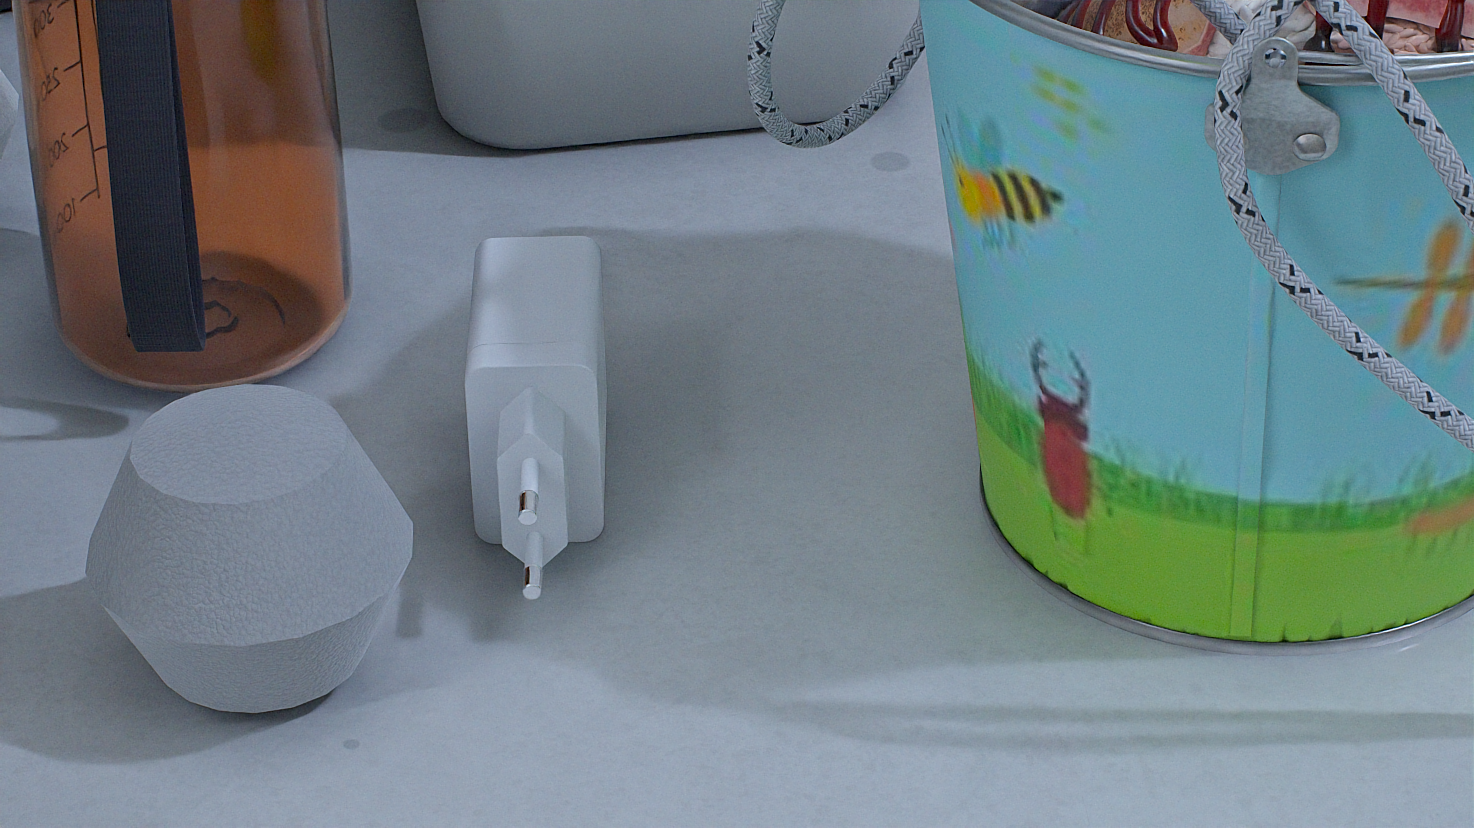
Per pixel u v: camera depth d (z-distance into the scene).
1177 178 0.730
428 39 0.978
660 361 0.903
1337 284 0.739
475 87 0.974
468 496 0.858
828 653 0.806
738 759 0.777
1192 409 0.765
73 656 0.810
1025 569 0.828
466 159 0.987
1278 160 0.718
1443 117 0.716
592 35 0.966
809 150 0.987
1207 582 0.793
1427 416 0.736
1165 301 0.750
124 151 0.834
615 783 0.771
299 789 0.771
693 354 0.906
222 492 0.757
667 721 0.788
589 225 0.957
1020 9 0.726
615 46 0.969
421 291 0.932
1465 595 0.812
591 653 0.808
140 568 0.763
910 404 0.886
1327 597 0.793
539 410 0.814
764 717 0.788
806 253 0.944
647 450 0.872
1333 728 0.781
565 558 0.837
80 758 0.781
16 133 1.003
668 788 0.769
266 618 0.759
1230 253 0.737
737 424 0.880
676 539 0.842
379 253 0.948
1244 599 0.793
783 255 0.943
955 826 0.757
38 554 0.842
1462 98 0.715
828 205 0.963
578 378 0.818
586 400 0.821
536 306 0.836
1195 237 0.737
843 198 0.966
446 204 0.967
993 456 0.824
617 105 0.980
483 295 0.841
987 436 0.824
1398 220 0.731
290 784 0.773
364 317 0.923
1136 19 0.809
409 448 0.874
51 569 0.837
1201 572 0.792
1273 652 0.802
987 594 0.823
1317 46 0.804
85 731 0.788
